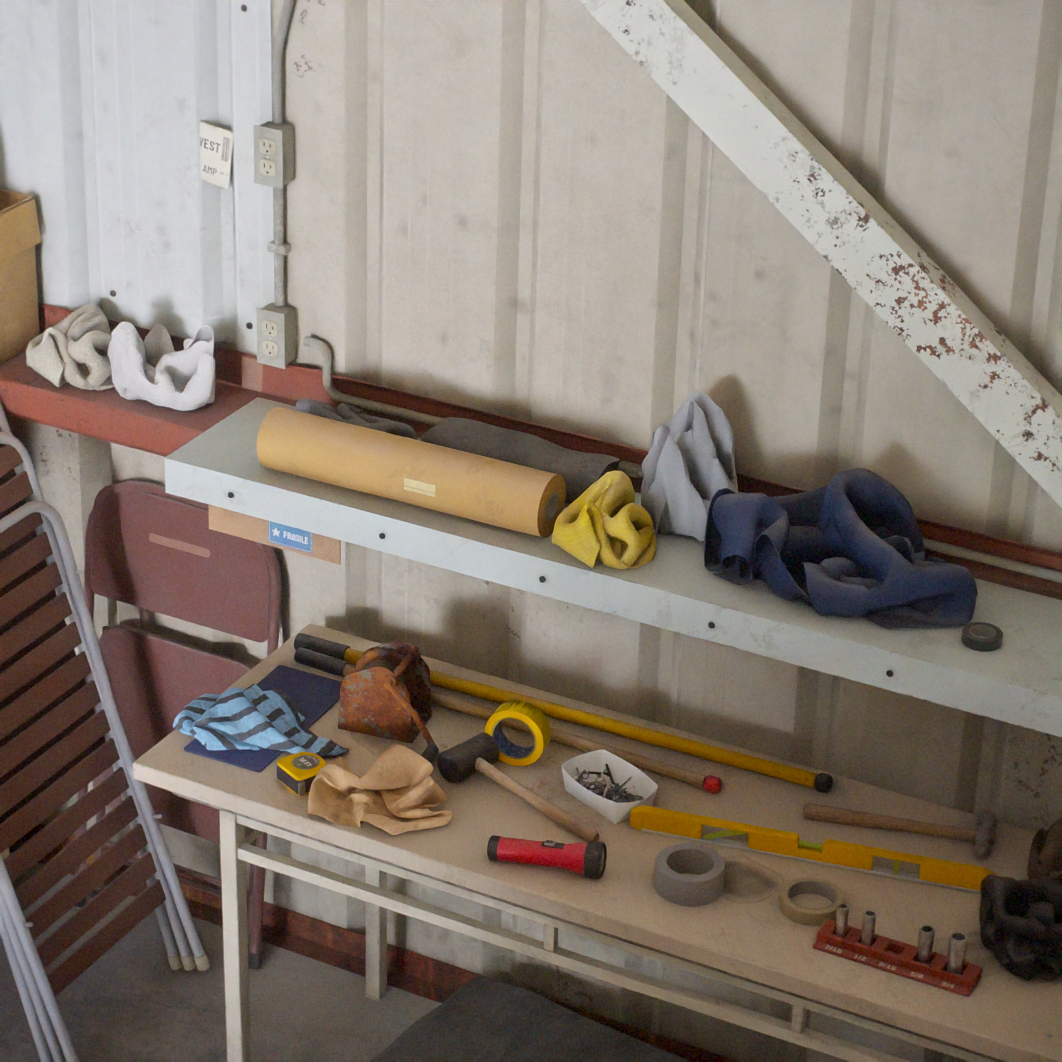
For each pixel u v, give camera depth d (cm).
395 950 551.9
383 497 473.1
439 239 479.7
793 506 451.4
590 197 462.0
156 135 499.0
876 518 445.8
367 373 502.7
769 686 484.2
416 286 486.5
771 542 443.4
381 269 489.7
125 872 535.0
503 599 507.3
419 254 483.5
